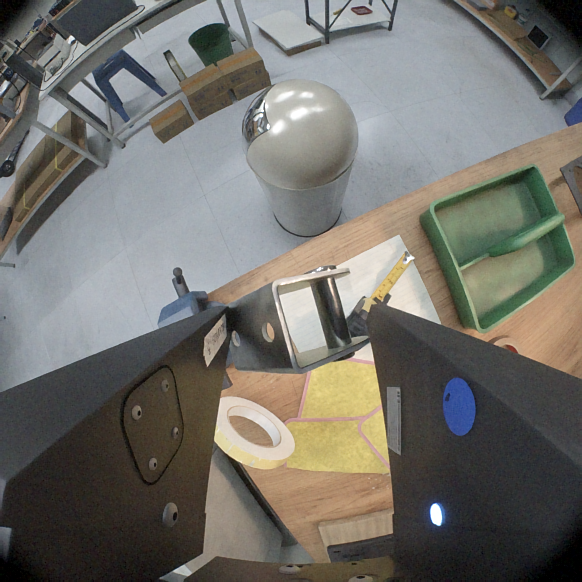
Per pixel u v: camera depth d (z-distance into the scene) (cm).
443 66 112.4
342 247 35.3
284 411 35.6
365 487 33.3
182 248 129.8
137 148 138.0
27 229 154.7
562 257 27.5
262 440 35.9
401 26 116.7
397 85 116.9
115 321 134.7
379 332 8.4
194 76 108.6
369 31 120.0
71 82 76.1
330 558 30.7
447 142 112.4
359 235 35.1
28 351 149.8
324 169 58.6
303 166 56.9
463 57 109.8
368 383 33.9
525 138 103.6
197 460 5.7
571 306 28.8
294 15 119.0
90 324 137.9
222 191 128.0
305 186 64.8
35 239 151.5
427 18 113.5
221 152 129.1
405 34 116.3
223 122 130.0
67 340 141.2
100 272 137.7
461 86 110.6
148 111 123.5
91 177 143.3
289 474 35.1
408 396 5.6
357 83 120.2
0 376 160.2
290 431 35.0
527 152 30.8
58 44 55.3
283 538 49.1
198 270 128.0
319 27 115.0
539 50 81.5
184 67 137.5
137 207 135.3
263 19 120.7
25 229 155.3
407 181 115.4
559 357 28.9
